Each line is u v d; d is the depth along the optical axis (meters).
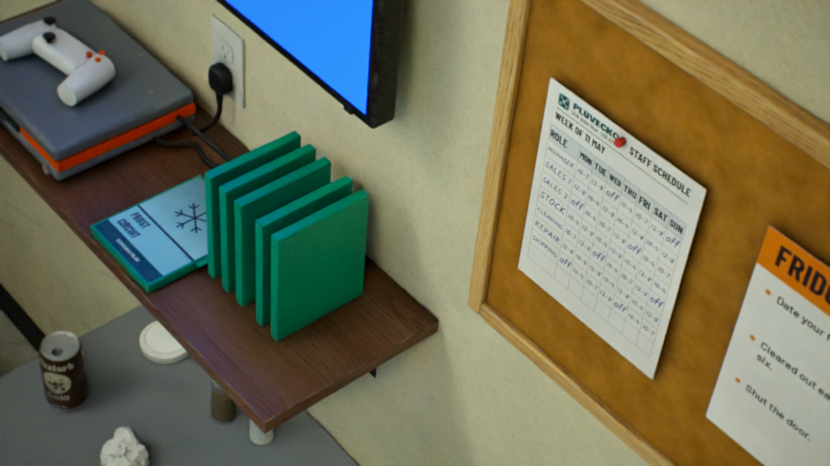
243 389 1.695
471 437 1.870
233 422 2.202
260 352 1.738
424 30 1.571
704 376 1.422
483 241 1.609
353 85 1.569
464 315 1.756
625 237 1.411
